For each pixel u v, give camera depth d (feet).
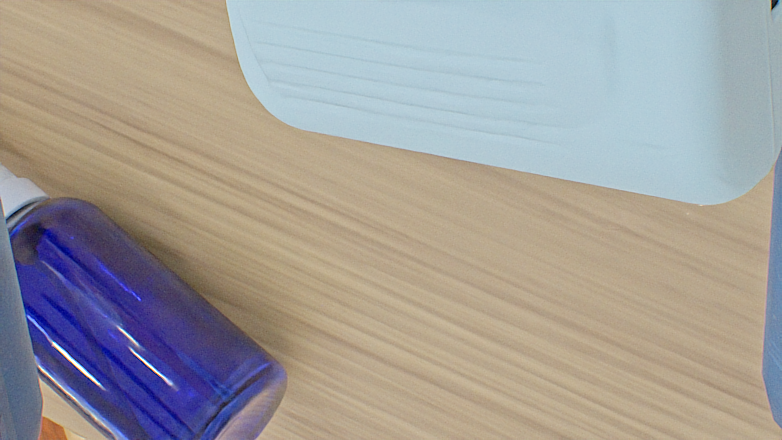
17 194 1.185
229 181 1.131
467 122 0.801
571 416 1.074
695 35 0.723
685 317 0.978
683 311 0.977
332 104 0.849
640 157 0.763
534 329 1.050
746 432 1.001
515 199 1.000
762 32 0.767
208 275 1.197
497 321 1.064
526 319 1.049
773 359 0.477
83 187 1.221
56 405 1.400
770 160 0.801
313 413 1.218
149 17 1.087
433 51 0.777
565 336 1.039
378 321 1.125
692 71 0.730
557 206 0.986
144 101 1.134
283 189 1.106
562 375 1.059
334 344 1.163
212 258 1.185
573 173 0.803
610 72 0.742
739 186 0.782
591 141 0.772
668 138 0.747
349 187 1.071
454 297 1.074
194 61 1.086
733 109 0.755
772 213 0.463
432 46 0.773
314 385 1.199
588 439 1.077
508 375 1.085
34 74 1.182
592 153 0.777
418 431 1.164
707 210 0.928
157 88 1.120
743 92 0.761
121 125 1.160
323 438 1.227
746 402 0.988
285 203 1.112
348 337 1.151
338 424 1.209
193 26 1.069
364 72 0.809
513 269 1.032
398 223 1.065
